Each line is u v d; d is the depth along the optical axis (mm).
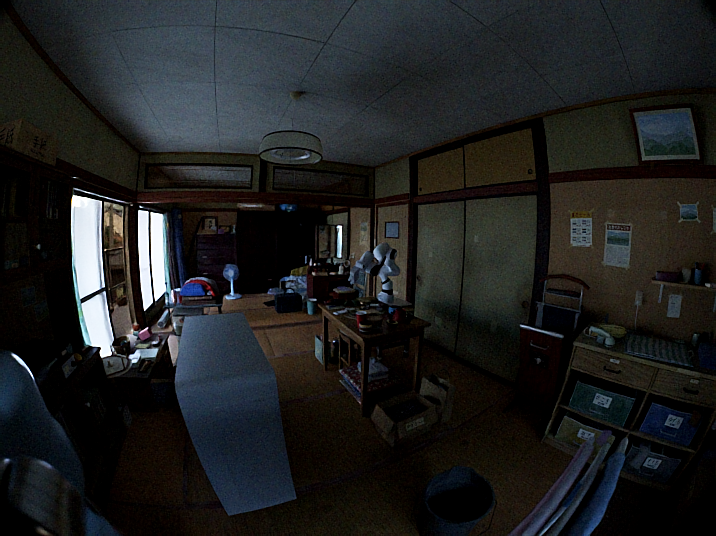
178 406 1521
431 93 1651
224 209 5460
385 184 3812
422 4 797
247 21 876
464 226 2530
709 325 455
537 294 1780
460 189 2594
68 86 740
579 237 1459
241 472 759
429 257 3074
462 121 2081
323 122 2282
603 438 767
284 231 5607
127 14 533
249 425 787
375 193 4076
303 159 1950
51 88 579
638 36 415
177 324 1462
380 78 1502
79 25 399
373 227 4134
